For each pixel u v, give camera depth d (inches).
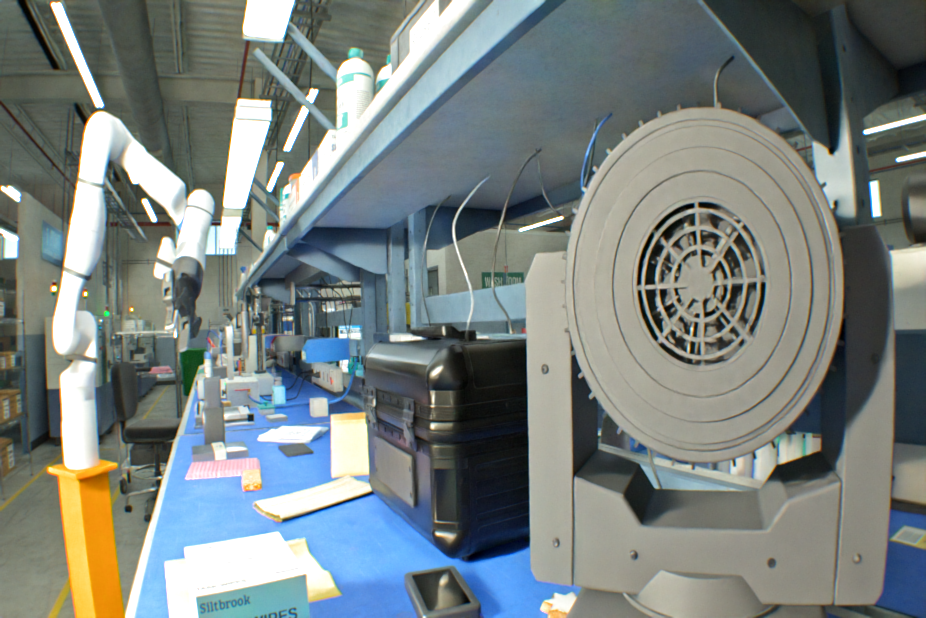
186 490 41.25
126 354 321.27
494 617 22.78
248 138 82.03
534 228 740.34
